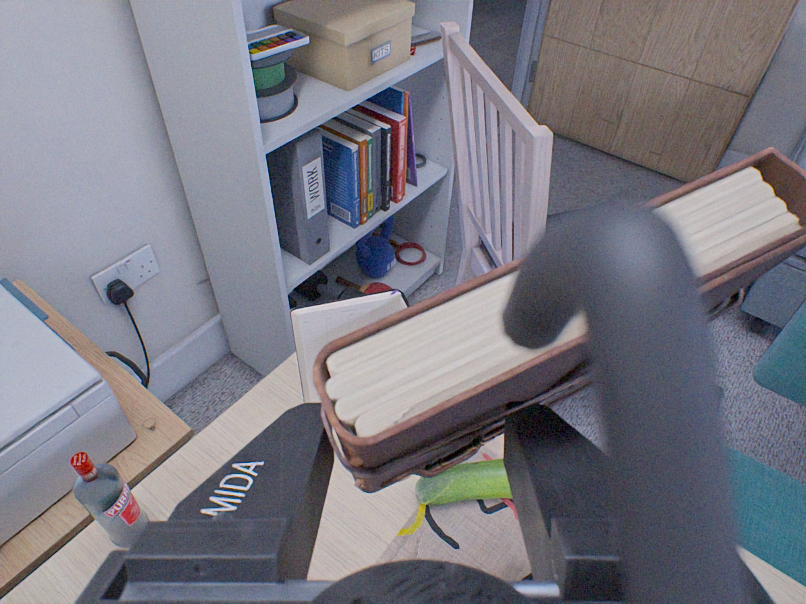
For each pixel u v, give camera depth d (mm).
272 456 175
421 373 145
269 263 1239
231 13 860
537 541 153
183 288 1468
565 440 181
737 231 164
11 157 994
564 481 160
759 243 163
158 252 1349
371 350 146
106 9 1006
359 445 136
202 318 1579
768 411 1633
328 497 647
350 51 1159
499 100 903
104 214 1189
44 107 999
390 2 1245
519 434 184
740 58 2050
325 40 1168
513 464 190
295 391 746
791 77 2095
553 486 158
